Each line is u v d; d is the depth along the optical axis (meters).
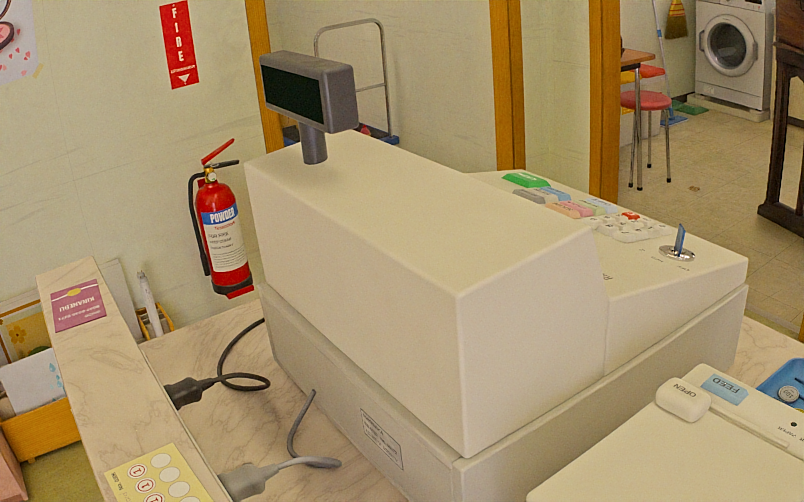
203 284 2.208
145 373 0.502
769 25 4.091
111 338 0.550
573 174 2.866
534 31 2.674
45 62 1.663
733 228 2.930
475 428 0.433
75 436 1.899
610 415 0.522
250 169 0.608
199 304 2.223
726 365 0.633
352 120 0.531
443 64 3.360
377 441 0.540
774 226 2.916
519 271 0.406
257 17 1.997
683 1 4.439
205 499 0.380
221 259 2.060
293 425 0.623
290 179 0.566
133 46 1.811
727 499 0.356
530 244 0.422
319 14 4.248
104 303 0.605
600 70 2.532
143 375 0.500
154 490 0.386
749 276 2.547
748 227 2.927
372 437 0.546
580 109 2.706
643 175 3.556
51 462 1.841
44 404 1.842
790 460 0.373
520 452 0.464
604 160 2.700
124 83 1.834
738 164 3.631
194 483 0.392
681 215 3.088
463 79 3.269
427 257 0.424
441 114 3.516
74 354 0.529
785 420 0.410
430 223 0.463
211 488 0.391
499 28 2.626
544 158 2.946
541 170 2.960
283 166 0.595
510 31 2.592
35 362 1.796
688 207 3.161
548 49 2.736
